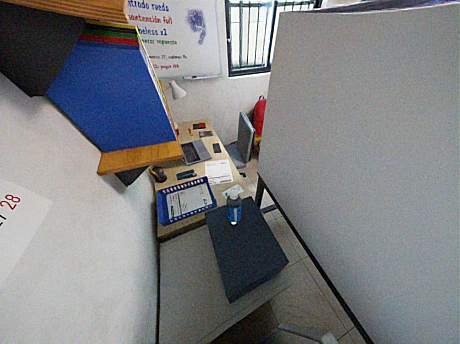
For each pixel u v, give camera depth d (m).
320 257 0.680
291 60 0.535
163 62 1.415
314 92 0.478
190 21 1.329
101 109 0.545
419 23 0.287
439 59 0.276
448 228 0.315
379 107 0.345
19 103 0.428
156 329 0.686
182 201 1.033
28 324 0.317
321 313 1.245
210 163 1.310
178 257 0.836
